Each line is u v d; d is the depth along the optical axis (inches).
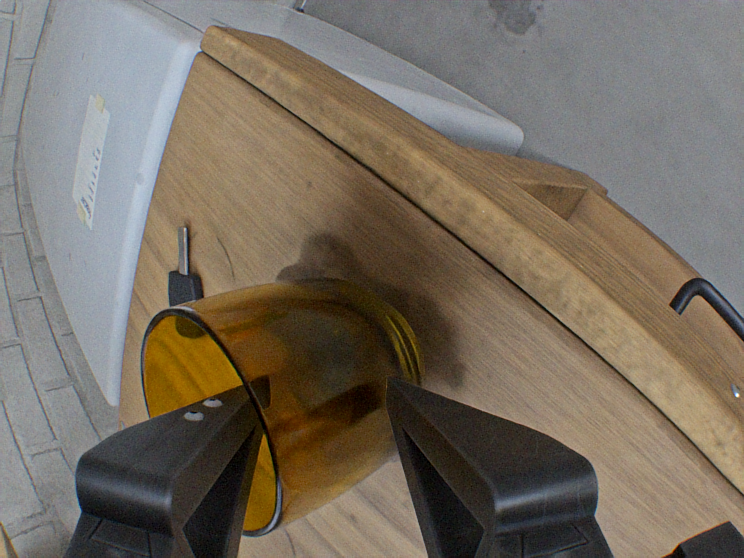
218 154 9.85
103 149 18.75
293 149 8.45
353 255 7.91
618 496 5.55
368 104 8.44
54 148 25.27
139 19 16.36
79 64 21.84
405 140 7.25
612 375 5.61
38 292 30.46
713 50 27.76
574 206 30.31
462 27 42.75
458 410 4.19
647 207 35.11
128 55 16.82
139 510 2.35
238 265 9.82
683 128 31.83
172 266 11.58
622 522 5.48
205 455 3.15
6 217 33.94
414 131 8.15
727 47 26.70
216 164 9.92
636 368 5.37
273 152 8.78
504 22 40.08
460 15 42.63
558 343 6.01
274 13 36.63
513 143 38.14
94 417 25.49
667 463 5.08
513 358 6.43
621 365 5.50
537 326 6.17
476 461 3.05
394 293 7.51
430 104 27.13
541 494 2.65
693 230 32.70
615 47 34.17
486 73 42.16
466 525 3.90
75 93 22.02
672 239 34.03
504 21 40.05
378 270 7.64
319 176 8.15
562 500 2.64
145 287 12.77
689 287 8.68
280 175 8.73
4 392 21.75
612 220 29.35
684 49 29.80
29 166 32.42
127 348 14.36
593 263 6.47
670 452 5.05
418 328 7.32
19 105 35.41
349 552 9.07
